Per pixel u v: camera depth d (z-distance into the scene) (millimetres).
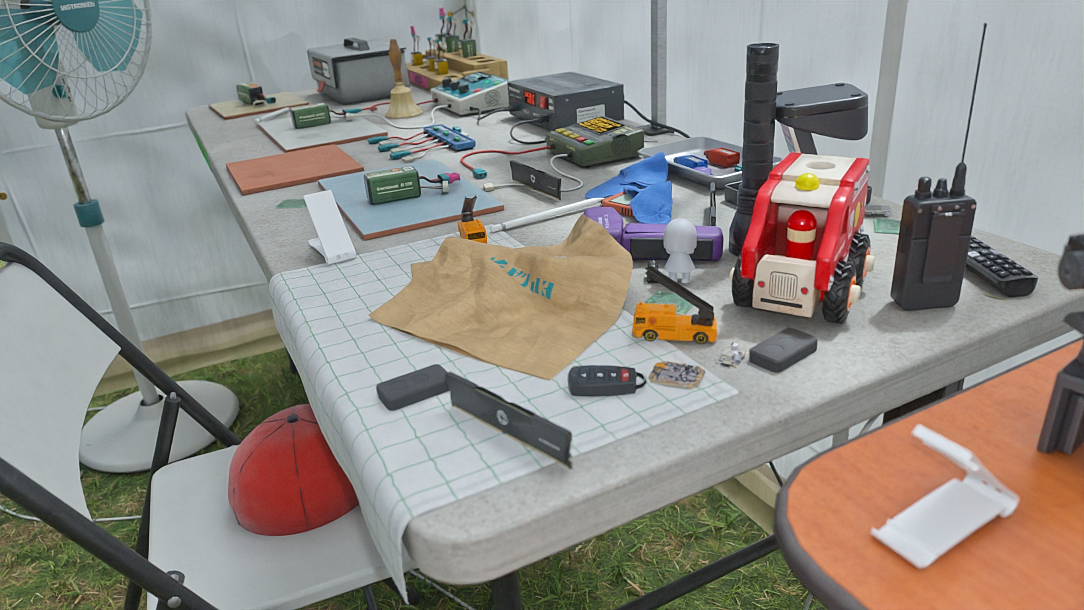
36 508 653
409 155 1392
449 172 1244
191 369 2264
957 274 729
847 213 715
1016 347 733
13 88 1836
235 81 2054
